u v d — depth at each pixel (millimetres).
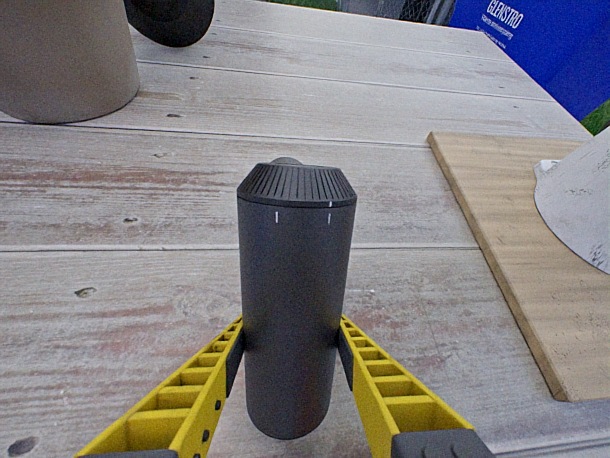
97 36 220
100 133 258
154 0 322
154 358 157
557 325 191
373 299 197
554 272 218
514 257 221
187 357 159
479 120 372
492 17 1041
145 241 199
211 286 186
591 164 229
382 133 322
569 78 937
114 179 228
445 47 519
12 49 188
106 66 241
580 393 166
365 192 260
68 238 192
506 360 184
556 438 161
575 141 348
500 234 234
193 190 233
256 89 341
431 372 173
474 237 245
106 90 254
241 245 94
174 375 75
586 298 207
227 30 431
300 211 79
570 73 915
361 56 442
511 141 327
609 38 819
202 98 314
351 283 202
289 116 316
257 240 86
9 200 204
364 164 284
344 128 317
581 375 172
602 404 176
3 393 139
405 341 182
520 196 268
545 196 258
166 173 240
